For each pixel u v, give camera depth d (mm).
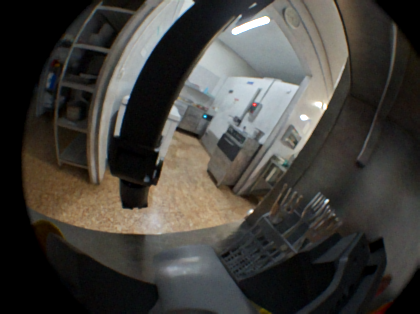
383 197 102
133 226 684
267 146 1823
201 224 1168
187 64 88
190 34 70
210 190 1807
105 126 633
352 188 161
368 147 132
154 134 110
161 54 71
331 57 1175
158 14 315
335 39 743
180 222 1040
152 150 113
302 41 897
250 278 56
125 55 394
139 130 100
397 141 84
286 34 848
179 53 78
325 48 1080
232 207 1728
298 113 1717
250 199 2215
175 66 85
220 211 1518
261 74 3835
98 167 625
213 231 230
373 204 117
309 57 1113
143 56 775
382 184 110
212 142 3118
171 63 81
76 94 784
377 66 51
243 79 2886
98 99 403
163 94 94
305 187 237
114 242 89
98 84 345
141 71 72
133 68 716
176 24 57
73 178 434
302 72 2279
